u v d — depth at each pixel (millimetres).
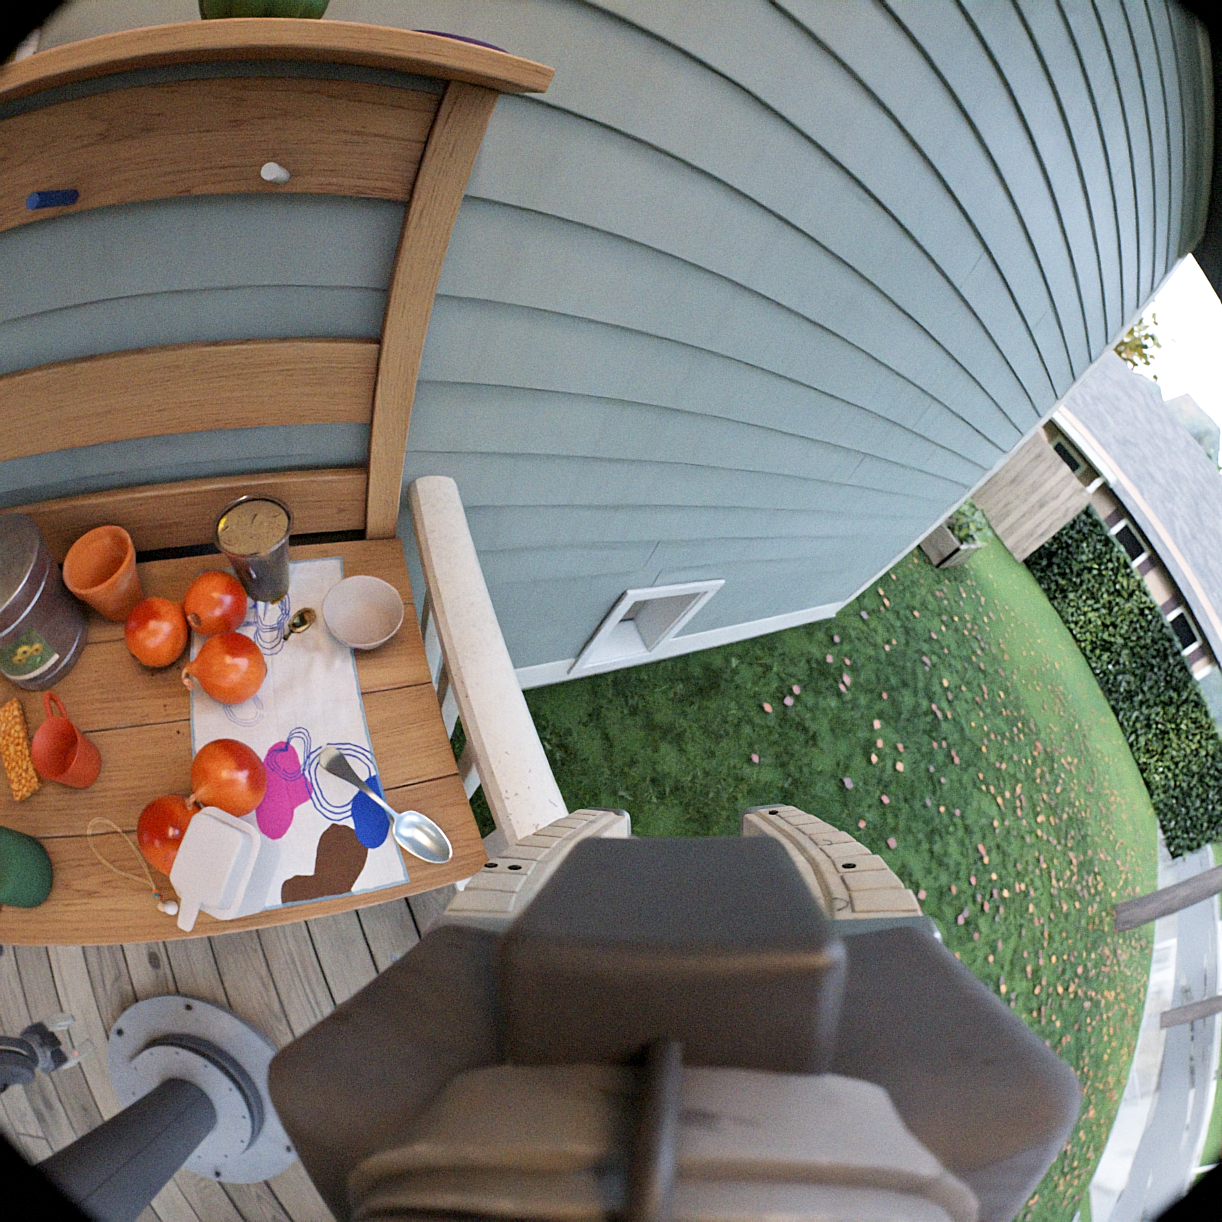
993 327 793
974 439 1308
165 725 353
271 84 146
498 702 488
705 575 1347
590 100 285
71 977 376
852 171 412
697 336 608
